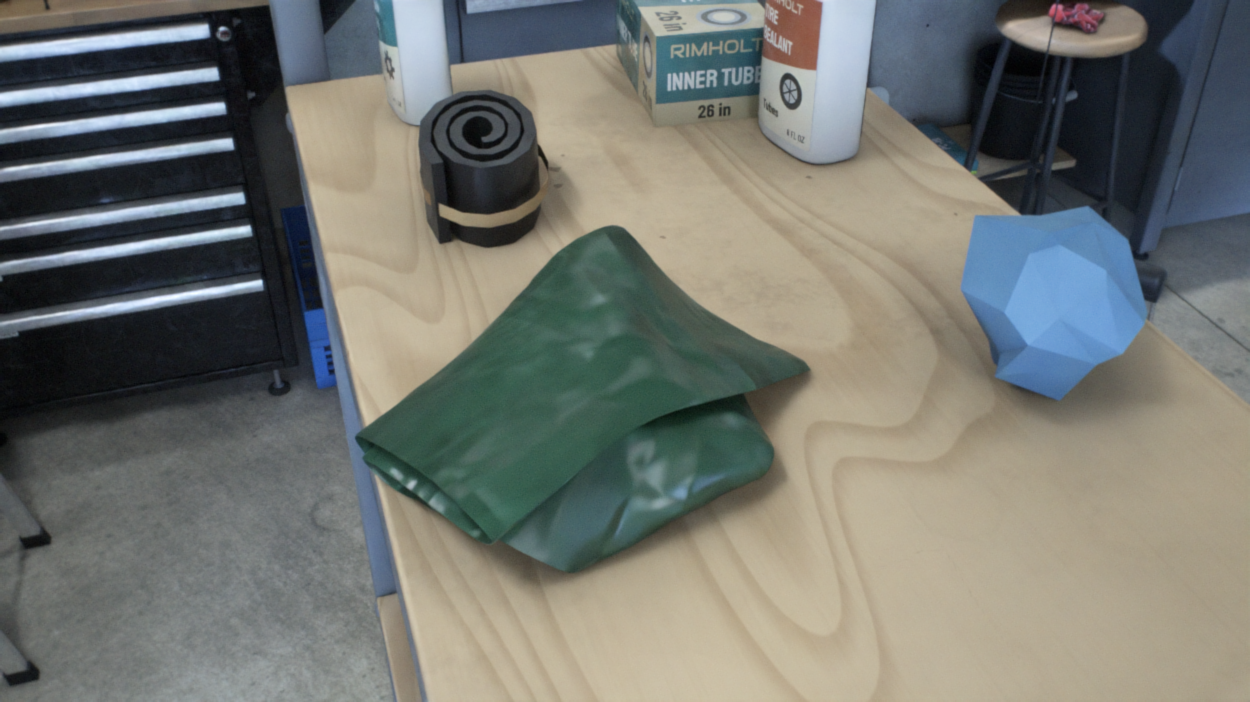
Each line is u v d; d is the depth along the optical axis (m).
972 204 0.548
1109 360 0.450
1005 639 0.342
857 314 0.476
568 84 0.660
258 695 1.957
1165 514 0.383
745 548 0.372
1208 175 2.932
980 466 0.402
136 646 2.041
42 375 2.376
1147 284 1.219
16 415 2.407
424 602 0.355
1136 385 0.438
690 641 0.342
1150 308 1.247
